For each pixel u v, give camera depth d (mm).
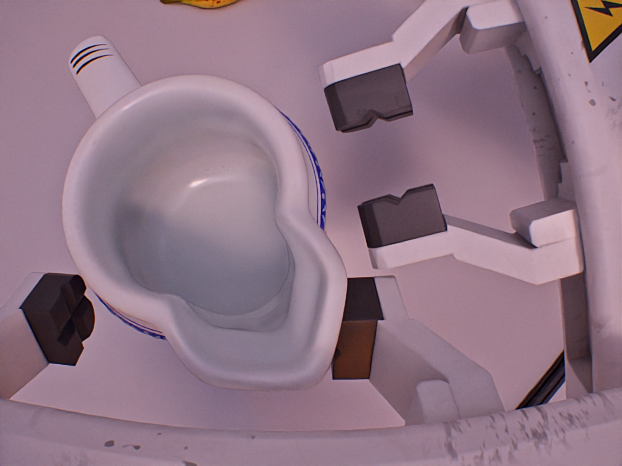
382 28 373
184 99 93
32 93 347
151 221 147
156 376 382
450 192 391
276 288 145
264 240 150
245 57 365
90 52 102
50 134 353
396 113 88
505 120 390
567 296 97
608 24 60
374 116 95
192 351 72
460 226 85
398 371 76
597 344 72
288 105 372
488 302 404
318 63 371
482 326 406
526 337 413
